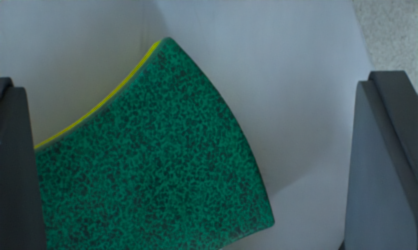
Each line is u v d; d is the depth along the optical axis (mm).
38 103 267
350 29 302
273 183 296
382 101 111
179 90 255
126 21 275
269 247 297
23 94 113
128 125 250
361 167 117
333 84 301
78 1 270
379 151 105
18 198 108
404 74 115
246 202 264
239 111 290
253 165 264
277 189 296
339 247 303
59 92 269
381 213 104
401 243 94
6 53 263
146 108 252
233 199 263
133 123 251
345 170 305
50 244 244
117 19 274
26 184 113
